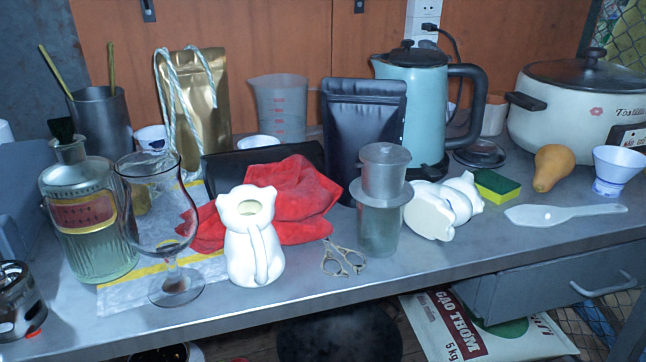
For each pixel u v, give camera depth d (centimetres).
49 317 48.7
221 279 53.8
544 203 70.3
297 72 98.6
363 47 100.3
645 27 114.1
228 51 91.8
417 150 73.4
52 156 70.4
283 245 60.4
